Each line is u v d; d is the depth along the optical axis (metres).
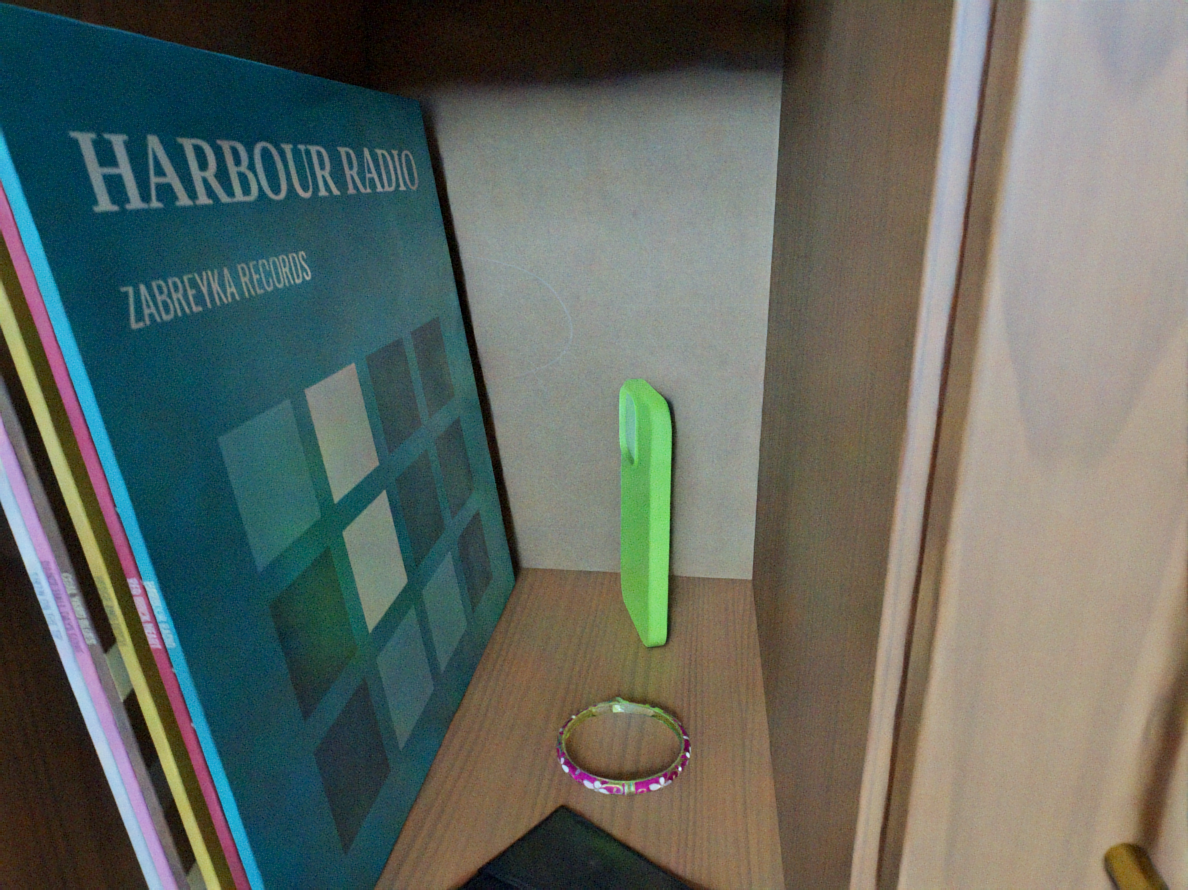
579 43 0.480
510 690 0.455
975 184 0.140
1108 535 0.143
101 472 0.218
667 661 0.481
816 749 0.259
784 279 0.416
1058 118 0.124
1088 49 0.121
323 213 0.346
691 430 0.547
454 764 0.399
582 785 0.385
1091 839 0.163
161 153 0.247
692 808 0.370
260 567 0.275
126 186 0.231
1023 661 0.153
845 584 0.220
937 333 0.155
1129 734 0.155
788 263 0.399
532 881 0.326
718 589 0.563
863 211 0.213
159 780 0.254
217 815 0.252
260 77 0.307
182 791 0.250
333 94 0.367
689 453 0.552
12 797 0.252
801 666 0.301
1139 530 0.142
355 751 0.325
